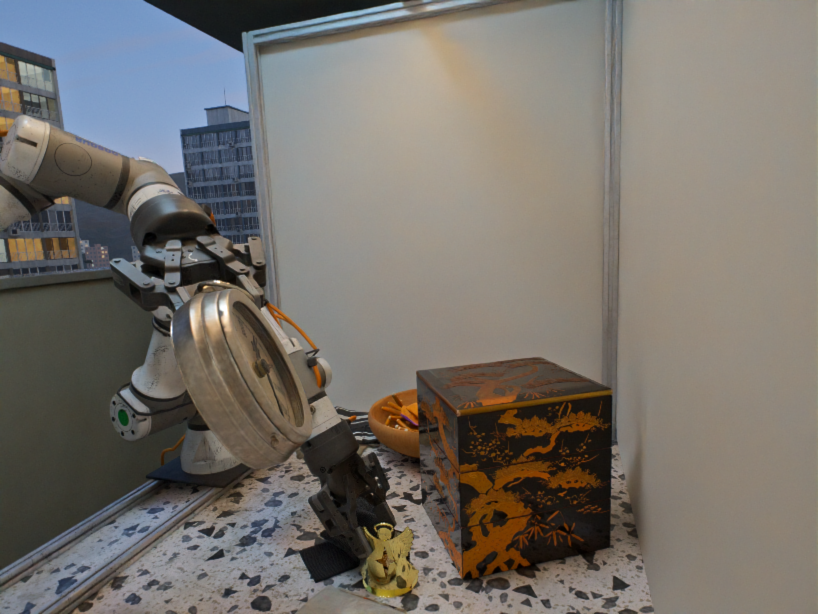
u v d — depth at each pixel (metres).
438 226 1.204
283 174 1.306
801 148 0.222
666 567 0.531
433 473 0.773
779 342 0.245
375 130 1.214
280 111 1.281
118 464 1.722
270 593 0.669
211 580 0.700
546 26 1.068
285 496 0.920
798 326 0.225
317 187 1.283
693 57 0.418
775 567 0.249
